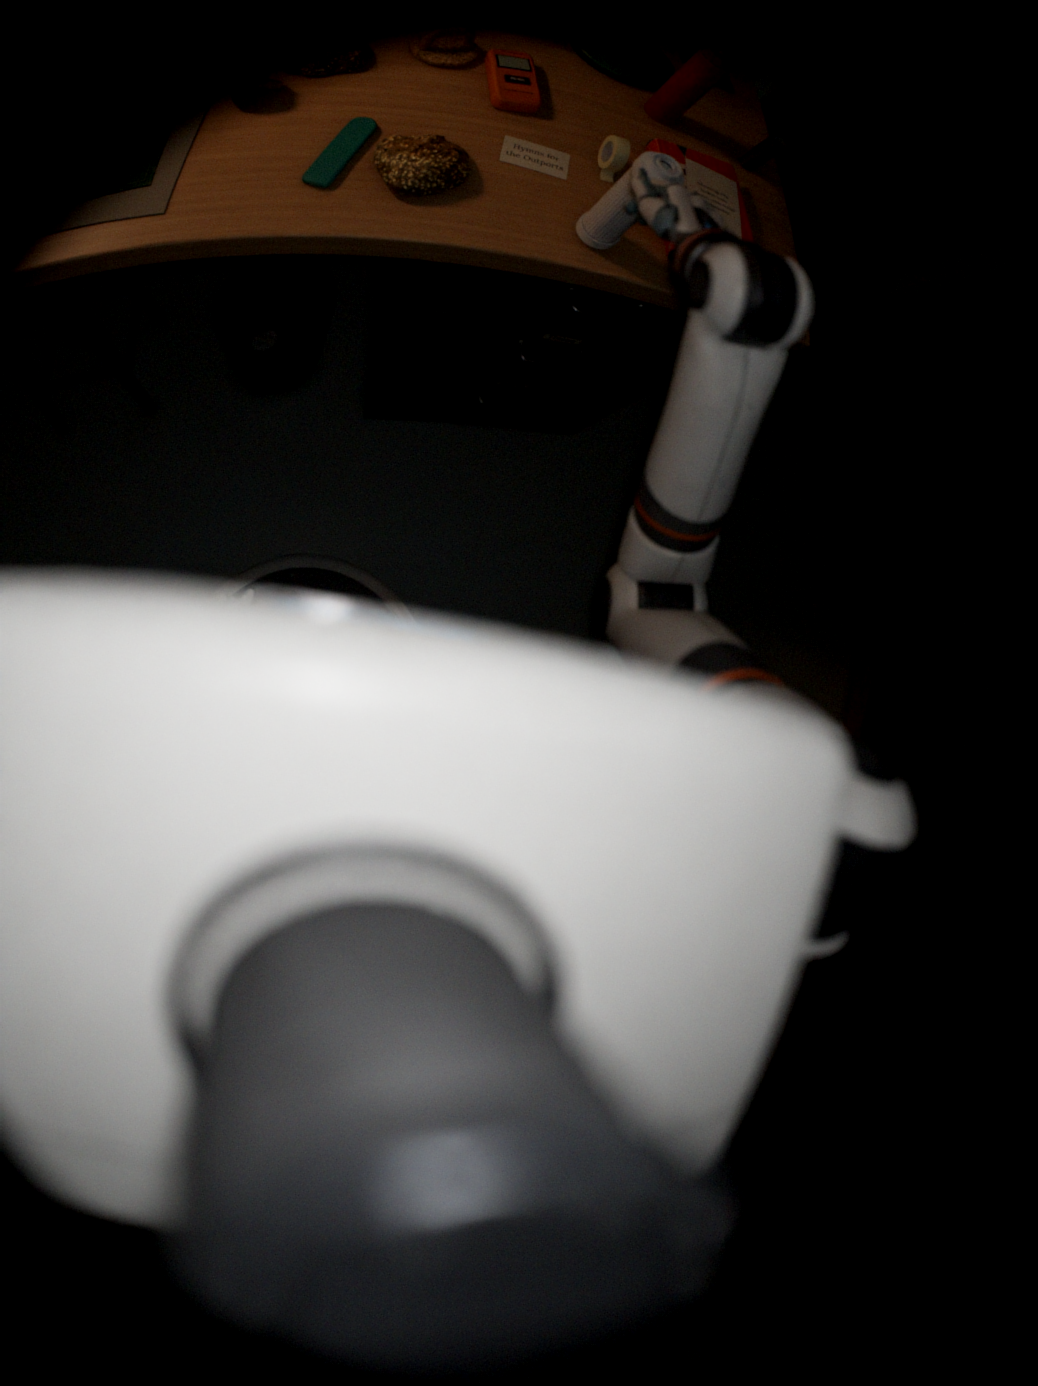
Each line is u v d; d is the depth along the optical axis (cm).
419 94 46.0
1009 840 139.8
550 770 13.0
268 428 125.8
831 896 24.9
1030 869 131.2
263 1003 8.1
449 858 12.1
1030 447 116.5
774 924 16.6
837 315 174.0
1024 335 106.4
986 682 154.9
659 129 58.3
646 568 50.7
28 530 105.0
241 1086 6.2
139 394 101.5
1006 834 141.1
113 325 102.9
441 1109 5.4
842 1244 107.2
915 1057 165.3
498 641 13.4
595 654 18.7
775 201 67.2
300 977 8.4
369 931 9.8
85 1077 9.7
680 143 59.8
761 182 65.8
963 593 168.0
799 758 16.0
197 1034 9.1
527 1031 8.3
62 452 105.2
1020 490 123.2
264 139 41.2
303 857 10.9
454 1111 5.4
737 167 63.8
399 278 85.2
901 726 184.9
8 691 8.5
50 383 82.5
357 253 52.4
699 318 32.3
